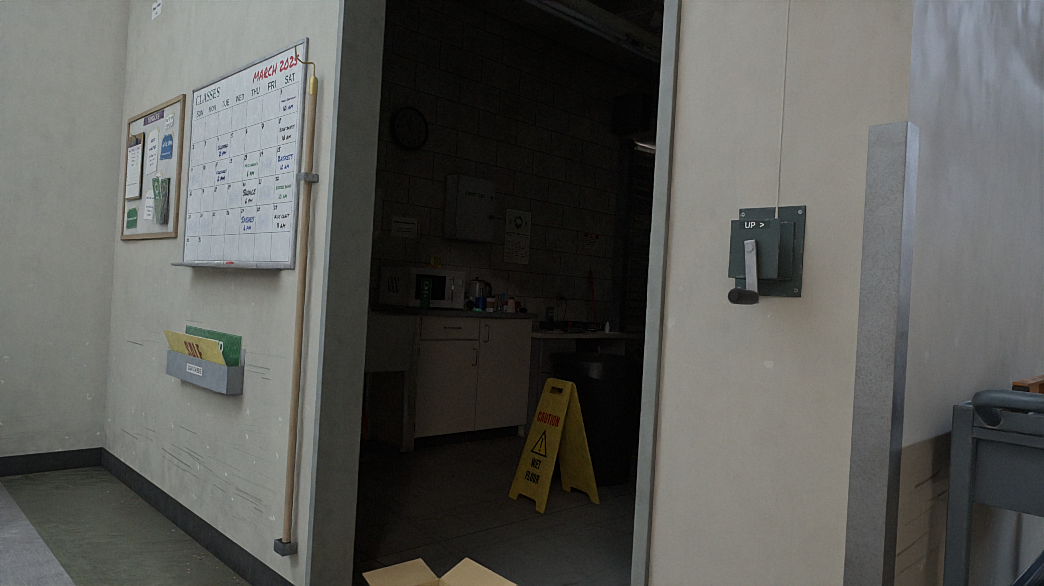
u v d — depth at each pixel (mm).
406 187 4991
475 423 4784
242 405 2492
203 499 2708
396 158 4923
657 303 1243
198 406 2786
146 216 3325
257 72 2505
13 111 3395
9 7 3368
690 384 1202
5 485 3292
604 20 3570
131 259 3502
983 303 1296
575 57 6171
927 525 1110
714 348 1172
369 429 4671
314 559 2082
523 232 5807
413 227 5044
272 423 2318
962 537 1022
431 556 2725
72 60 3556
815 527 1040
